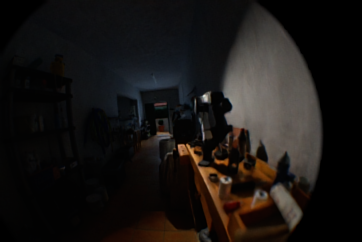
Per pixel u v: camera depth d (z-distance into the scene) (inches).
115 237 37.03
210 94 20.84
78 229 38.52
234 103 37.45
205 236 19.92
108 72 123.41
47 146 50.80
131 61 115.14
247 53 22.58
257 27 13.78
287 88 12.66
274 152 18.81
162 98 279.40
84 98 84.87
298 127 11.20
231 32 25.78
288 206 4.73
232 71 34.09
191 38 70.87
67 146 66.42
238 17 18.23
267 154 21.42
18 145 33.19
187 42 82.32
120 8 41.17
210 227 14.20
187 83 135.01
